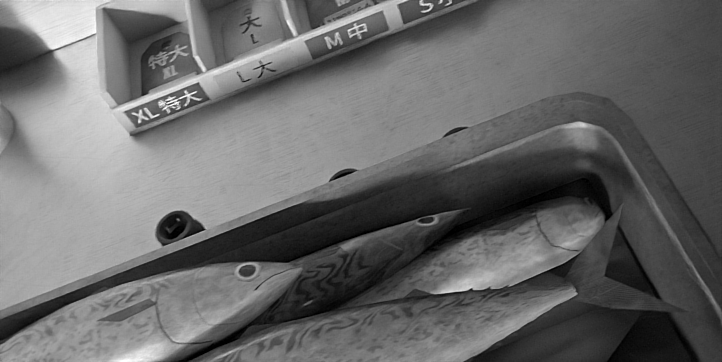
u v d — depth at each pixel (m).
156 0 0.714
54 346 0.446
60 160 0.685
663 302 0.399
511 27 0.626
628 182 0.466
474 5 0.651
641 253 0.469
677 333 0.447
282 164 0.612
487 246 0.485
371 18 0.640
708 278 0.402
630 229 0.477
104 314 0.448
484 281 0.482
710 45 0.563
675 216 0.417
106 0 0.746
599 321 0.458
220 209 0.604
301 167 0.605
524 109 0.482
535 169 0.507
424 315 0.407
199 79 0.648
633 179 0.460
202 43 0.666
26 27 0.748
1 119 0.711
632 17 0.597
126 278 0.504
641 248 0.468
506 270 0.481
